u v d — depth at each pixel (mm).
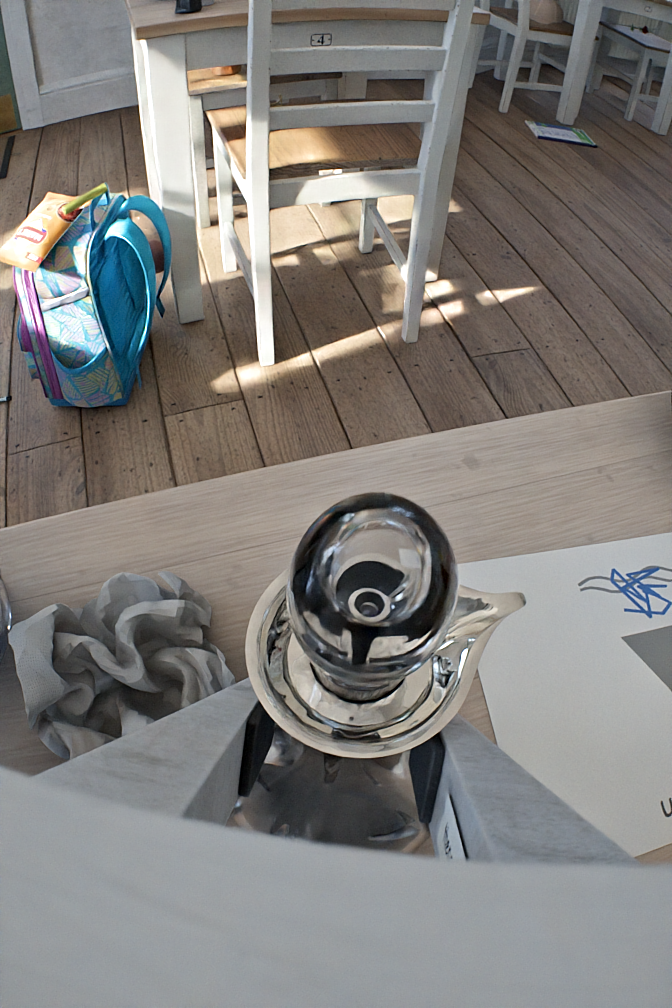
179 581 278
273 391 1388
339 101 1318
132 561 292
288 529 306
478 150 2173
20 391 1371
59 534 298
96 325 1150
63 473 1246
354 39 1031
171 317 1519
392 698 120
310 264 1660
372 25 1012
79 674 243
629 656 275
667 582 297
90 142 2157
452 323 1547
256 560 296
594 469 335
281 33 983
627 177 2187
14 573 285
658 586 296
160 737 90
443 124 1042
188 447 1294
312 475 323
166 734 91
